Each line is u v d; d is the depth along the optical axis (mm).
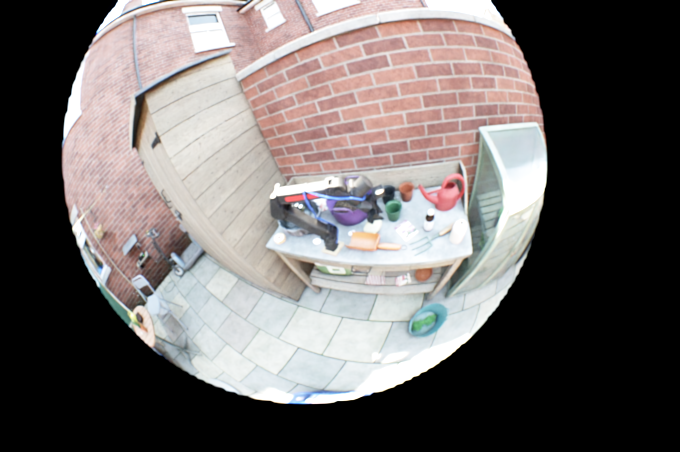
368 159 997
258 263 1028
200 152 816
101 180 1133
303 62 851
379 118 846
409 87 688
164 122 635
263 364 588
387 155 930
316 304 1213
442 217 649
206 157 846
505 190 274
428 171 819
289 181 1267
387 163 954
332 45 740
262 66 934
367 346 629
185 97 736
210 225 863
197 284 1685
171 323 886
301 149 1165
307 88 927
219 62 920
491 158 424
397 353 422
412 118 760
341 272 1158
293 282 1287
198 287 1631
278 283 1139
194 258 2043
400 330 642
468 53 405
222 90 951
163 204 2254
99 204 1003
